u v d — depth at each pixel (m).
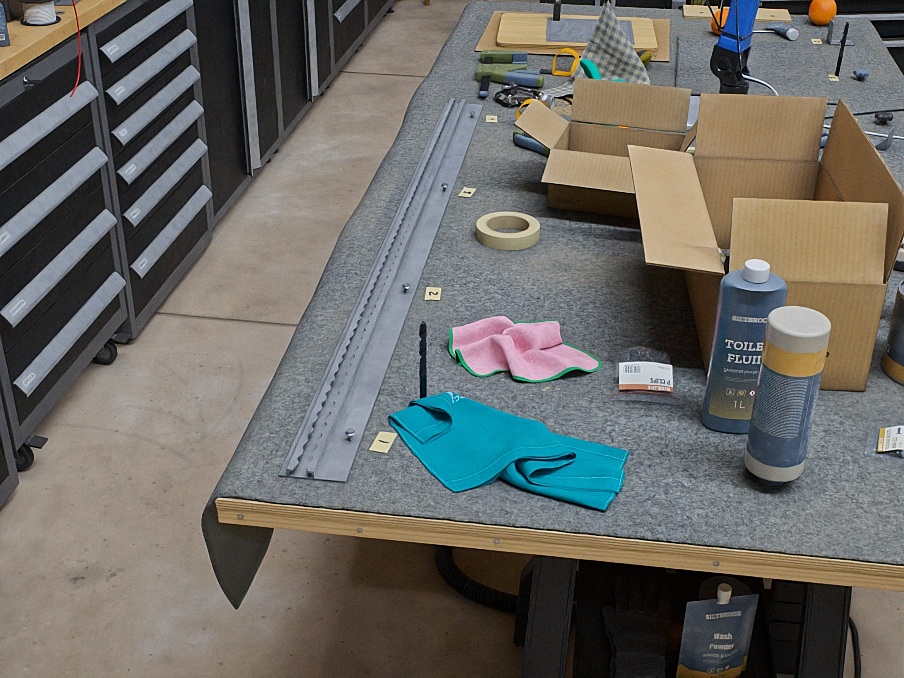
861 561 1.362
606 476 1.472
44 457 2.862
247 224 4.037
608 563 2.172
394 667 2.281
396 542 2.601
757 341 1.500
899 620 2.406
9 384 2.634
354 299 1.890
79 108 2.790
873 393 1.664
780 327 1.356
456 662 2.294
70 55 2.782
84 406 3.056
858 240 1.578
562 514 1.423
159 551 2.567
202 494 2.742
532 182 2.317
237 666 2.279
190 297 3.577
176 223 3.501
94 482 2.778
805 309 1.393
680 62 2.995
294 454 1.501
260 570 2.518
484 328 1.760
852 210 1.576
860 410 1.626
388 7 6.252
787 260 1.586
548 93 2.784
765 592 2.138
